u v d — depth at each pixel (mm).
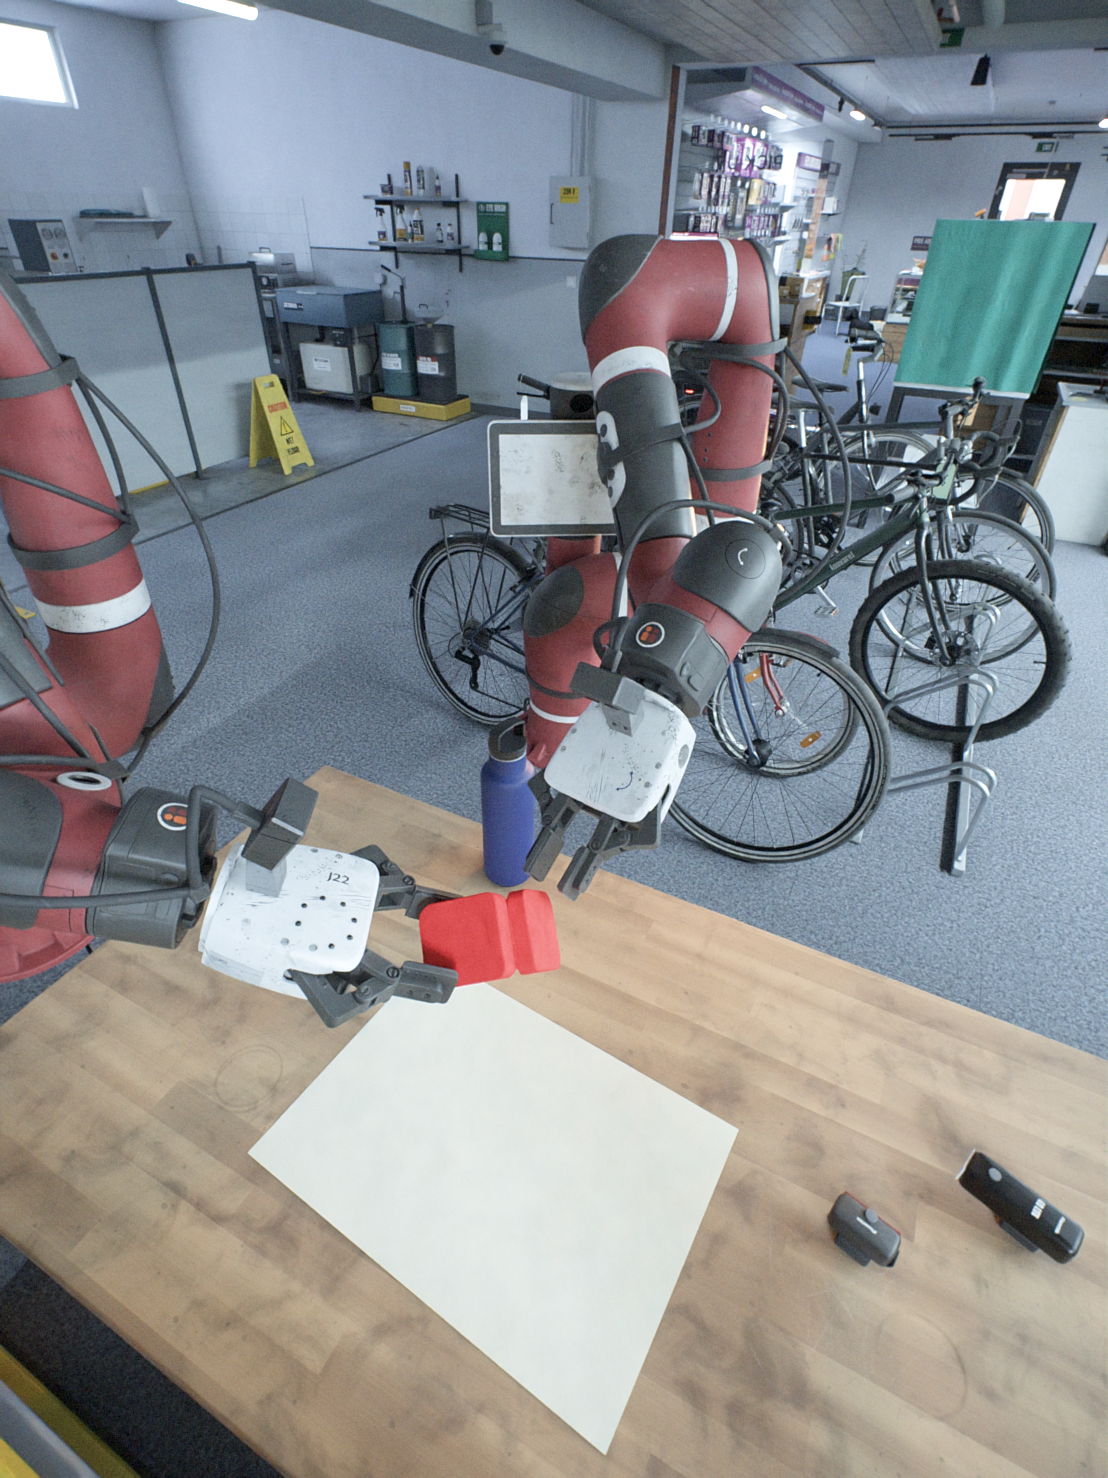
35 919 446
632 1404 600
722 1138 772
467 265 6270
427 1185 731
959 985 1865
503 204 5872
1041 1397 608
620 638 554
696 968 946
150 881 451
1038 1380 616
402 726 2751
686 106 5941
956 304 3750
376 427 6409
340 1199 719
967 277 3676
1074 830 2343
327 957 474
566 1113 791
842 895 2105
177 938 483
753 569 619
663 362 804
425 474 5318
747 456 945
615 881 1065
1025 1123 791
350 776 1251
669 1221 708
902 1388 611
